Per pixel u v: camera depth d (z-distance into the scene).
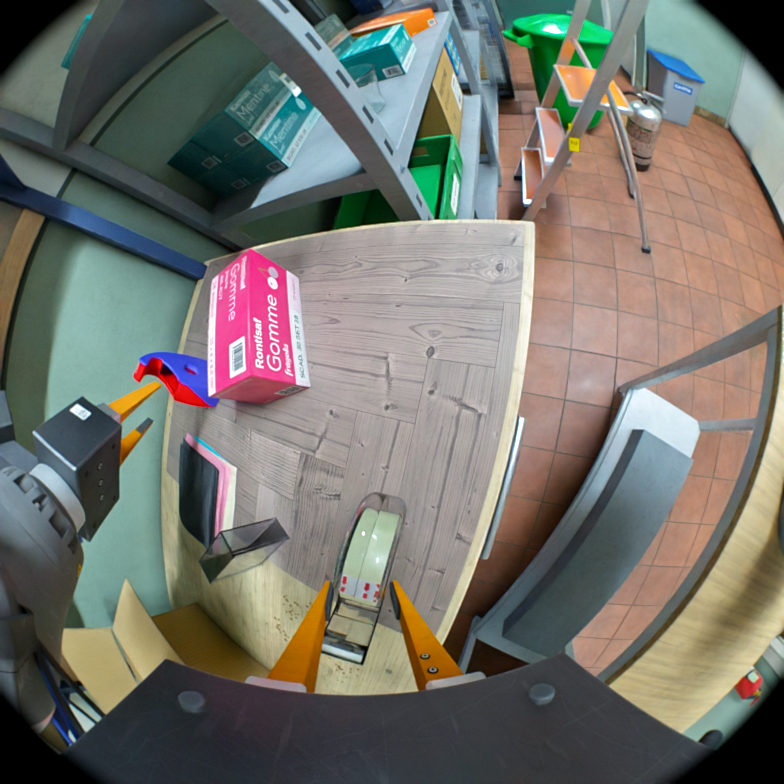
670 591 0.568
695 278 0.700
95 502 0.141
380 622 0.236
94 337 0.321
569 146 0.517
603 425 0.870
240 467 0.347
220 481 0.338
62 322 0.258
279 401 0.329
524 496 0.963
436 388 0.251
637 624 0.598
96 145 0.191
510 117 1.165
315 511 0.287
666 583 0.592
